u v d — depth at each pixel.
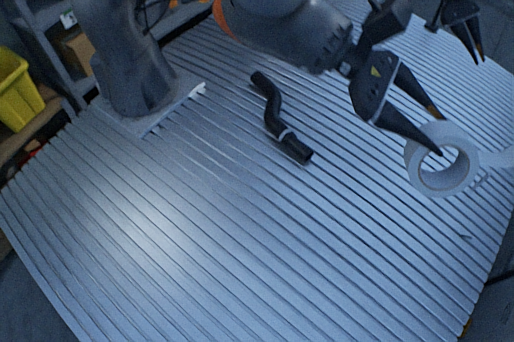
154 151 0.841
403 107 0.821
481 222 0.674
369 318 0.634
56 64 1.194
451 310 0.613
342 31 0.324
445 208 0.699
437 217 0.702
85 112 0.937
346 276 0.675
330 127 0.815
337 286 0.668
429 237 0.690
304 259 0.696
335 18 0.317
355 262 0.679
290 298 0.668
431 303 0.626
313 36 0.328
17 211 0.830
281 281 0.695
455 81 0.850
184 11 1.576
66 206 0.813
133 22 0.624
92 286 0.724
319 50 0.339
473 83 0.844
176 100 0.883
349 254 0.687
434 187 0.419
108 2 0.535
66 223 0.793
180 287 0.714
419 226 0.692
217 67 0.951
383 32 0.280
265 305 0.681
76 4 0.530
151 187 0.802
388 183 0.738
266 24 0.323
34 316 1.607
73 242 0.771
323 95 0.859
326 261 0.697
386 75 0.358
